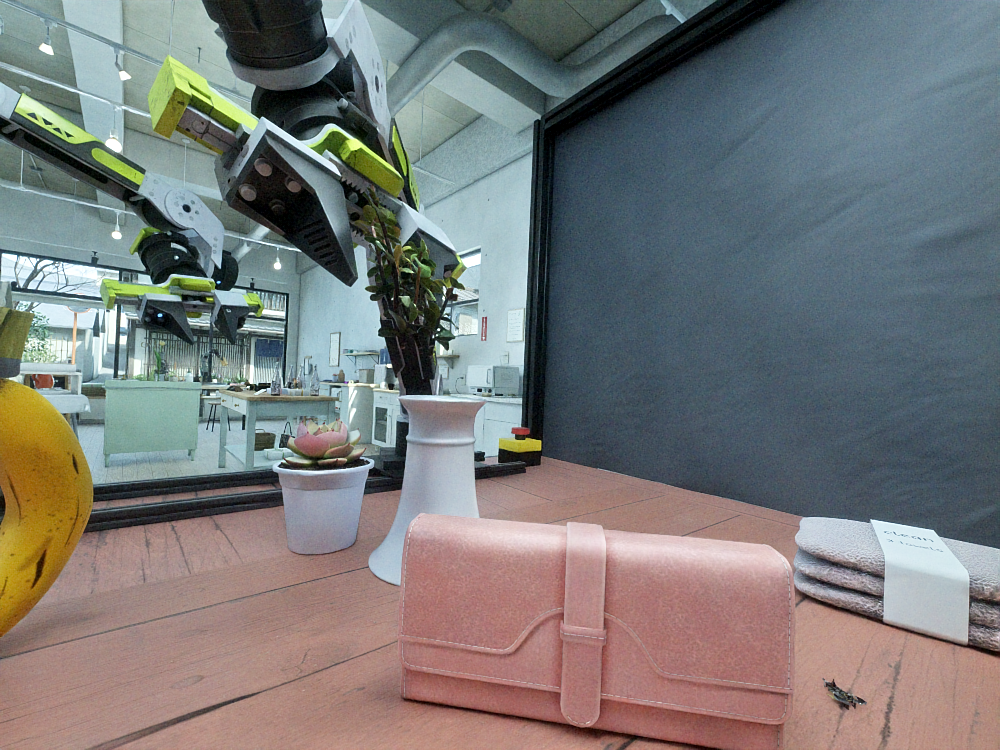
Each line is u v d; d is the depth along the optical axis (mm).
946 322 527
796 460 642
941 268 533
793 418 647
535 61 3002
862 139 598
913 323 551
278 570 389
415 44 3117
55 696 234
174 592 345
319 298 8708
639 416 855
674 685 212
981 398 502
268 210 204
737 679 206
